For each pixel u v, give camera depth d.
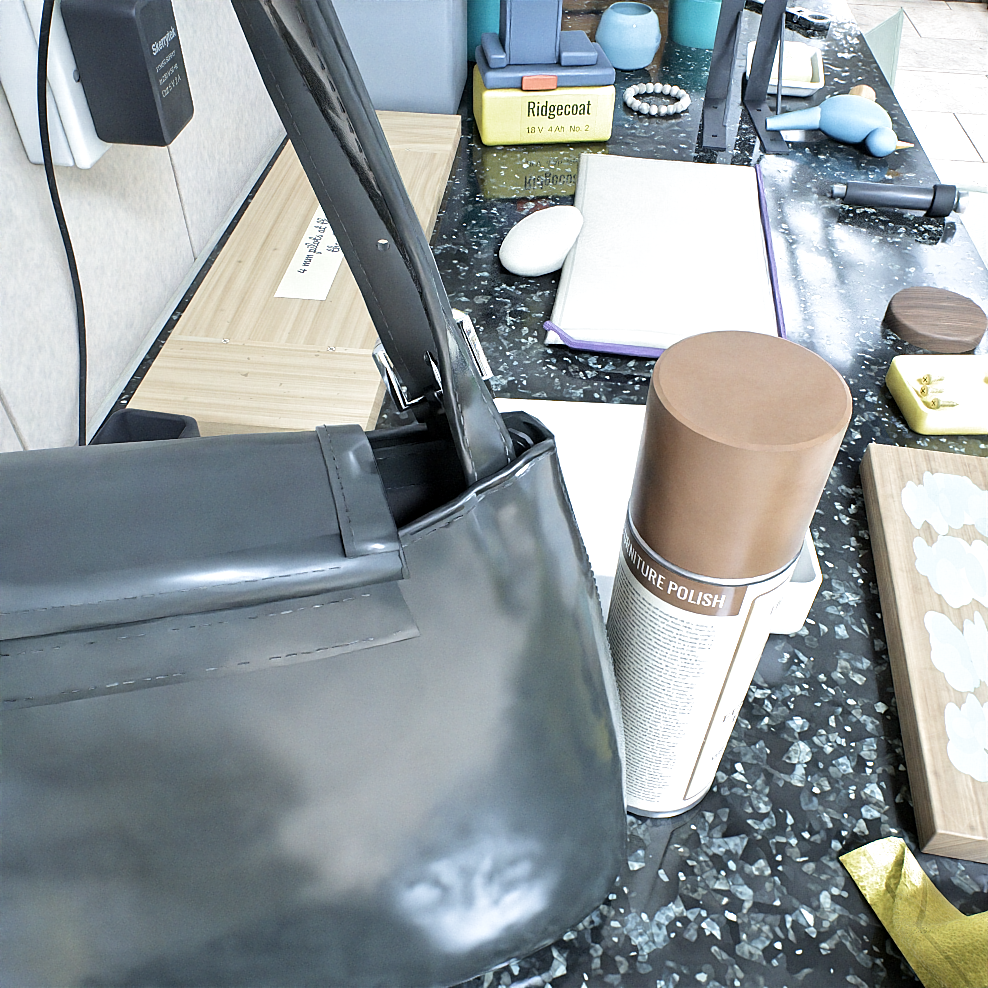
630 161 0.796
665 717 0.330
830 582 0.480
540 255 0.679
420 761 0.243
